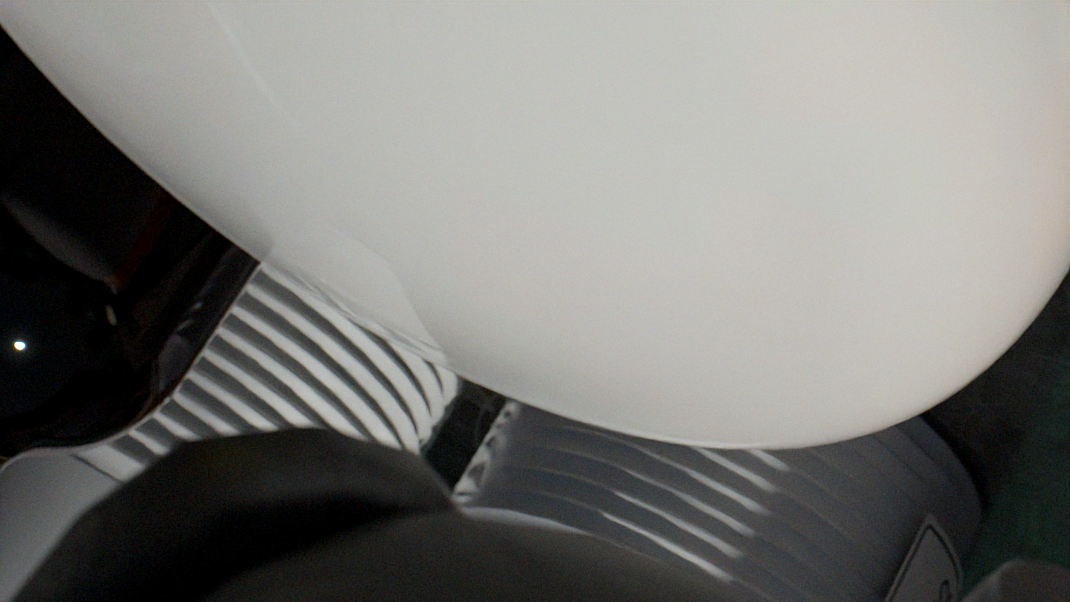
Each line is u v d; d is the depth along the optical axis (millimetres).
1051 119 192
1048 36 188
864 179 188
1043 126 192
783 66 179
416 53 188
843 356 209
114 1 207
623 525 366
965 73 183
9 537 410
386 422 455
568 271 206
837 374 212
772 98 181
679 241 198
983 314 205
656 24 178
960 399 381
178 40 204
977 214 193
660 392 227
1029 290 208
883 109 183
